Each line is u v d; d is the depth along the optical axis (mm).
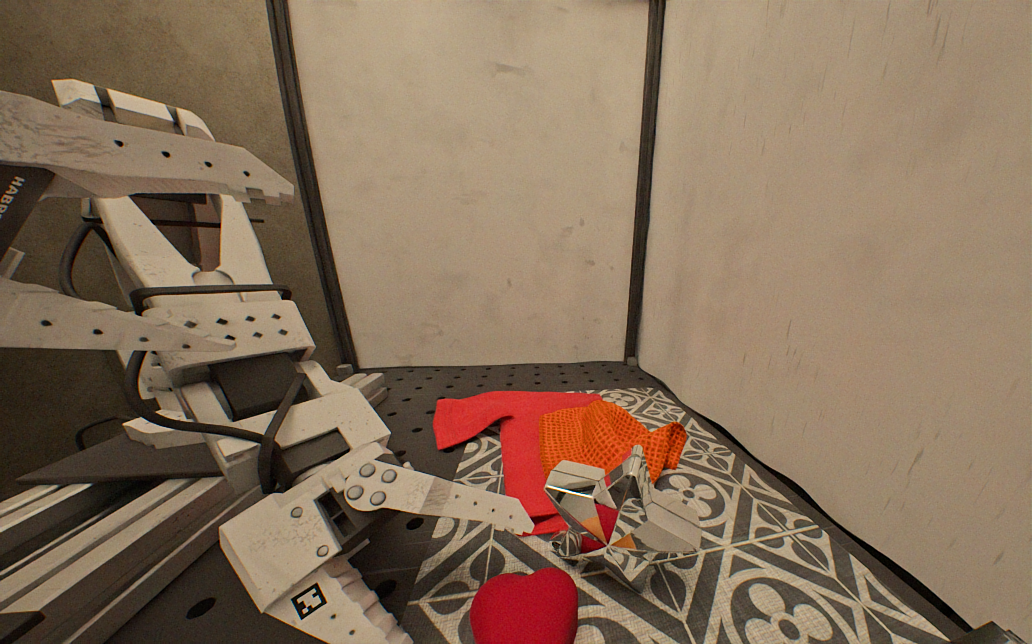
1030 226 120
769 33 255
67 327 74
